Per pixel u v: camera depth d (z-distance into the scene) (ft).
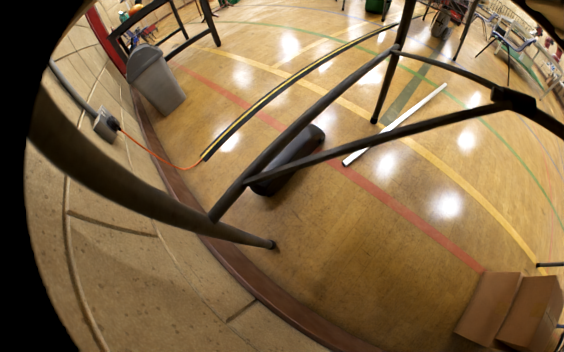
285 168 0.619
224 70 3.098
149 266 0.553
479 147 2.411
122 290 0.285
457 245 1.817
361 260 1.800
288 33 3.727
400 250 1.832
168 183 1.554
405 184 2.135
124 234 0.521
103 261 0.276
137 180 0.277
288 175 2.043
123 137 1.153
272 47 3.400
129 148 1.183
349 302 1.620
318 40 3.504
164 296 0.489
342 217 1.982
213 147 2.288
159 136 2.455
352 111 2.566
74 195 0.240
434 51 3.696
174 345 0.296
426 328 1.423
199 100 2.748
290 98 2.667
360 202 2.048
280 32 3.780
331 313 1.571
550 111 4.008
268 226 1.931
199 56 3.552
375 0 4.207
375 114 2.279
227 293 0.974
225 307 0.811
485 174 2.210
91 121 0.564
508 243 1.748
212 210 0.657
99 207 0.417
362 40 3.549
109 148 0.773
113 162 0.199
